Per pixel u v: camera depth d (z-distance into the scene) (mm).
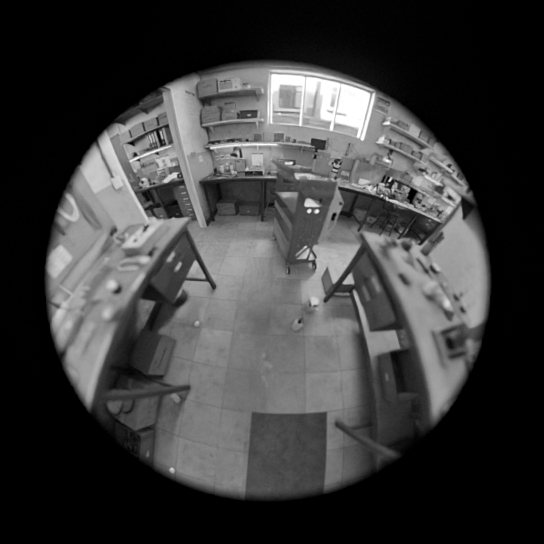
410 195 1738
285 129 1482
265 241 1954
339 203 985
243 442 634
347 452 542
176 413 709
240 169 1912
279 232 1583
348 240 2072
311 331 1180
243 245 1891
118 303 370
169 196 2426
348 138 1439
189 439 599
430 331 335
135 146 1409
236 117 1231
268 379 936
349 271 934
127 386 602
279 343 1116
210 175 1916
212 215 2230
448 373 229
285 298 1389
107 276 483
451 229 460
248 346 1094
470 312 343
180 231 722
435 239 535
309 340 1130
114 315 347
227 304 1333
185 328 1157
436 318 366
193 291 1412
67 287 374
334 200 962
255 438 656
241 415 760
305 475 461
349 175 1951
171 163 1819
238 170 1926
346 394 835
